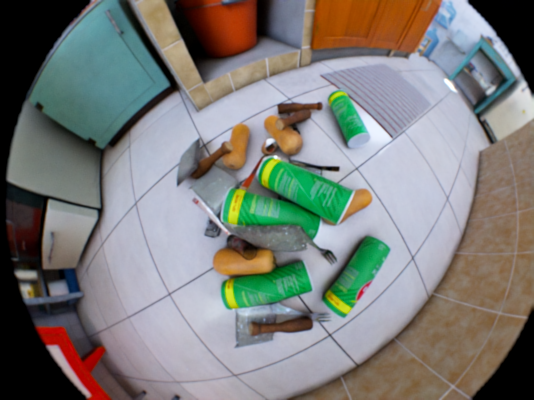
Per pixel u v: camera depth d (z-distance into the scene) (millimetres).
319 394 171
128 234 304
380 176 328
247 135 323
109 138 324
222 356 232
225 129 365
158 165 349
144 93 318
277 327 210
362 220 305
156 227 309
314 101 385
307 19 235
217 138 360
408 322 233
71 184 180
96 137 265
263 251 243
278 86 404
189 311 262
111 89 197
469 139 385
